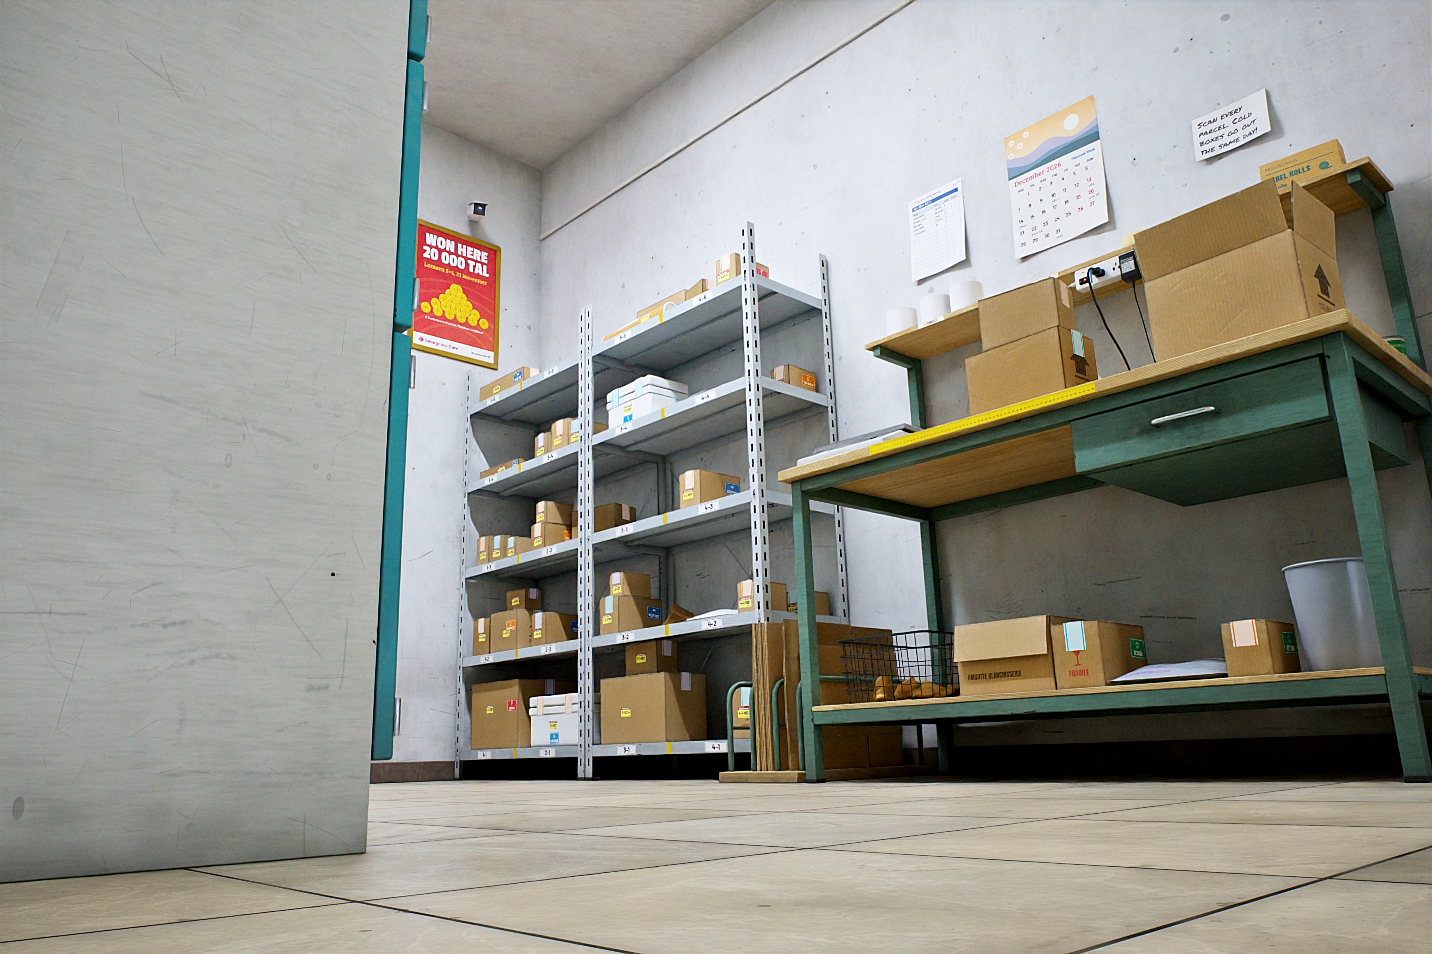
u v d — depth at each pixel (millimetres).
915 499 3097
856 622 3415
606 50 4467
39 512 830
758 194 4096
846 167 3763
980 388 2508
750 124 4197
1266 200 2004
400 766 4194
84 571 843
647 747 3464
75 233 891
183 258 949
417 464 4537
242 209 997
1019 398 2418
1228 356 2009
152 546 882
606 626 3768
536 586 4789
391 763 4171
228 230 983
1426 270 2357
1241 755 2482
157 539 886
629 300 4628
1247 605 2533
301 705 939
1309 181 2349
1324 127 2568
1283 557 2490
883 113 3669
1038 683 2340
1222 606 2576
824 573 3549
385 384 1062
